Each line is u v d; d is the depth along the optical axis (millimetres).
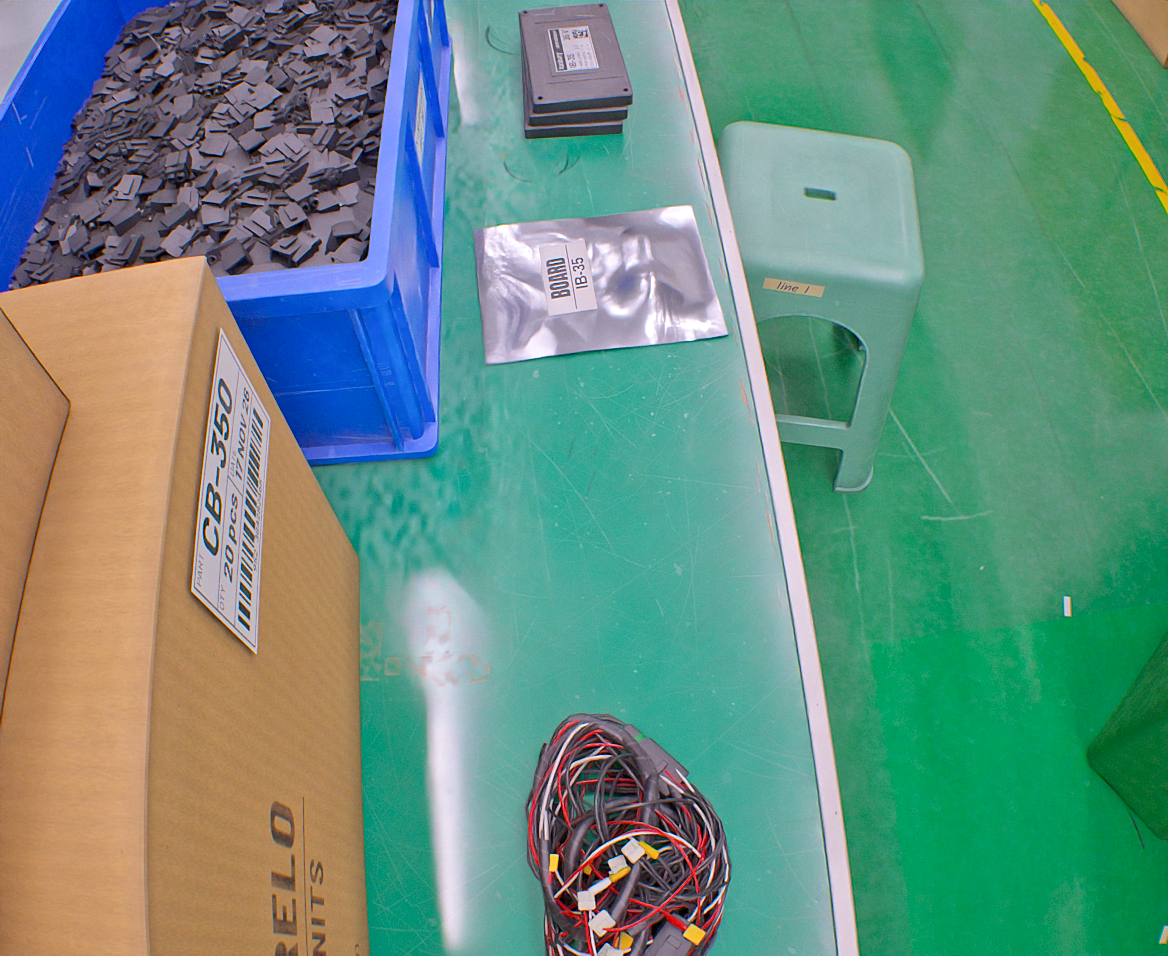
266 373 482
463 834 451
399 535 536
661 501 543
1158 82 2031
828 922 422
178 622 256
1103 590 1338
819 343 1585
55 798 211
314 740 383
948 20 2101
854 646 1315
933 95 1935
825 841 444
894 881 1143
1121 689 1254
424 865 444
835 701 1276
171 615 251
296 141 533
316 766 380
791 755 467
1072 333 1591
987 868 1140
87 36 617
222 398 310
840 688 1285
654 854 393
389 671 496
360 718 480
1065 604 1329
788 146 1183
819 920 423
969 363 1559
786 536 529
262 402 363
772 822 450
